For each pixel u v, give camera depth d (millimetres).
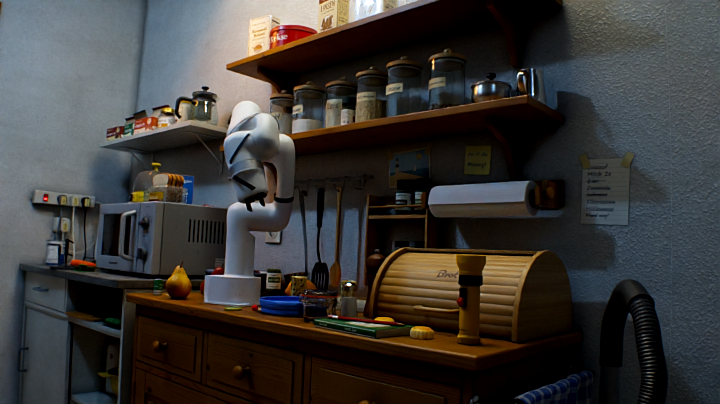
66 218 2482
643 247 1152
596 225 1224
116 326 1738
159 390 1538
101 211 2075
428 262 1240
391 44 1621
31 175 2410
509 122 1313
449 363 898
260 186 1211
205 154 2309
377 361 1030
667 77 1148
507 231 1369
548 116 1239
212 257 1952
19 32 2376
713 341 1044
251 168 1213
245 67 1879
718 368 1032
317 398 1122
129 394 1690
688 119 1113
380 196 1636
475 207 1292
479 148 1442
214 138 2227
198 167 2336
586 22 1279
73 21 2559
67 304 2017
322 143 1671
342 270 1727
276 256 1943
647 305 833
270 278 1663
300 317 1290
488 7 1293
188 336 1451
